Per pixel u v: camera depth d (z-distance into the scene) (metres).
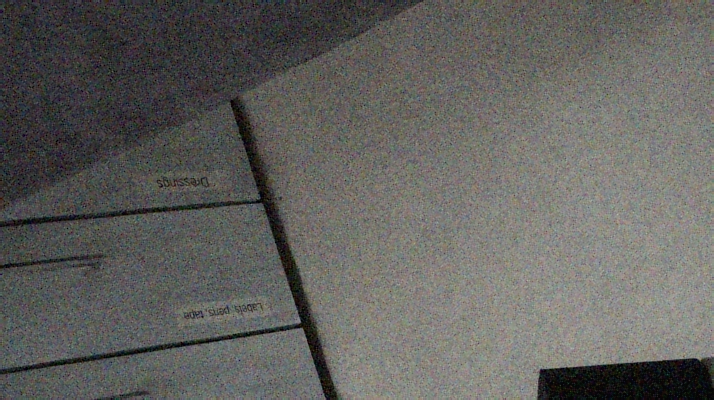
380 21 1.047
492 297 1.664
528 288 1.631
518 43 1.598
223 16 1.018
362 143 1.758
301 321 1.860
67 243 1.672
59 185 1.686
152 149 1.771
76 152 1.107
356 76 1.750
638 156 1.521
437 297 1.715
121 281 1.698
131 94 1.061
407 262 1.737
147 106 1.074
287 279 1.866
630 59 1.513
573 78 1.559
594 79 1.543
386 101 1.726
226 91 1.076
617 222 1.547
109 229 1.708
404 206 1.729
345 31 1.045
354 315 1.801
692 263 1.497
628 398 0.103
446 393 1.724
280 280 1.826
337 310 1.818
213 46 1.036
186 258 1.757
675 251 1.508
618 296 1.558
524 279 1.633
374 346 1.787
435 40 1.669
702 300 1.495
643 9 1.496
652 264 1.527
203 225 1.783
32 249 1.645
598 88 1.541
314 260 1.832
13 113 1.069
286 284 1.829
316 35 1.041
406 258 1.737
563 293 1.602
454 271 1.694
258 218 1.832
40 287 1.638
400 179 1.727
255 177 1.879
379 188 1.750
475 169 1.656
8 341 1.599
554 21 1.565
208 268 1.770
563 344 1.610
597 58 1.538
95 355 1.657
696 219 1.488
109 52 1.031
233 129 1.848
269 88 1.844
